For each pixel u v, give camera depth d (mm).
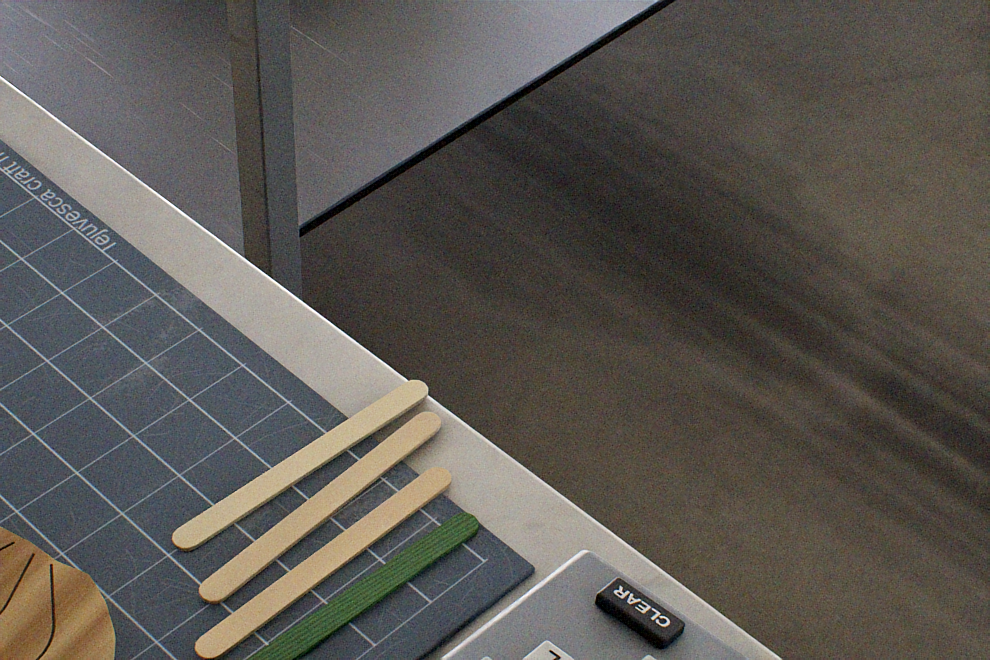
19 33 1749
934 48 2147
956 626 1639
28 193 848
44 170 863
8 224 835
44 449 754
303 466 750
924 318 1874
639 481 1731
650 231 1942
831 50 2139
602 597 674
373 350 1824
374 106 1699
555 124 2043
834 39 2152
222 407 771
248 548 724
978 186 2001
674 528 1698
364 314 1854
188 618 705
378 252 1910
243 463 753
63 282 814
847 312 1876
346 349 798
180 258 829
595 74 2099
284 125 1466
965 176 2011
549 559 731
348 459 756
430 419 768
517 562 726
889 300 1889
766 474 1741
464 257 1909
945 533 1704
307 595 713
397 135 1675
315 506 738
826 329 1861
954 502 1727
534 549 734
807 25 2167
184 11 1777
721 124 2052
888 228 1955
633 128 2043
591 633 667
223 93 1704
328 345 799
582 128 2040
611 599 673
